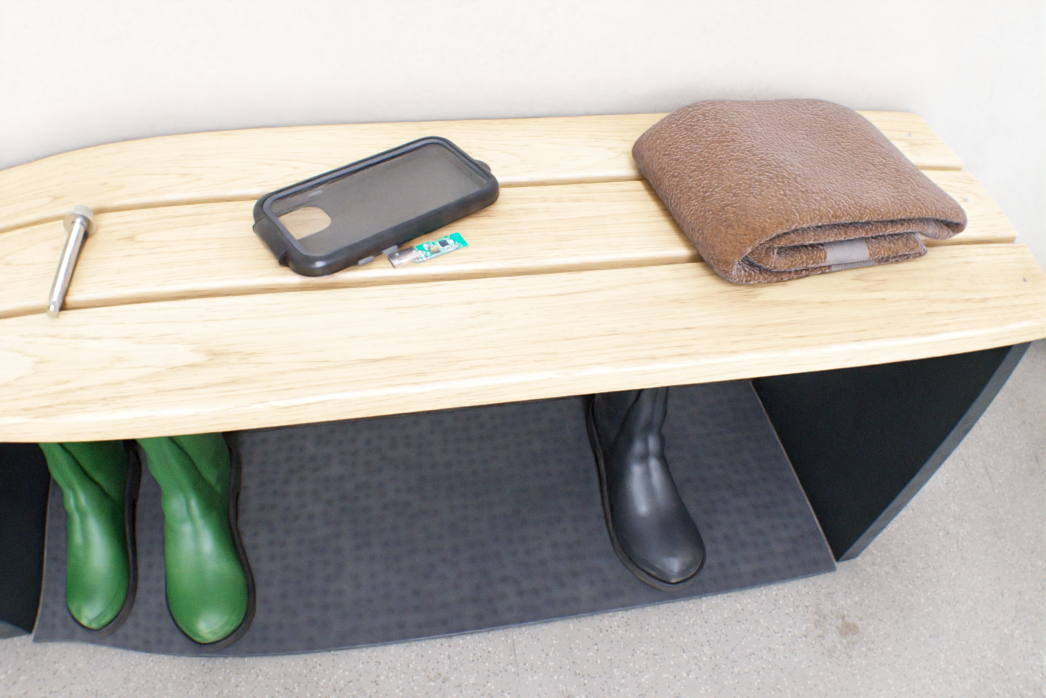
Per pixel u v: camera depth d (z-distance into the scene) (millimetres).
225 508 753
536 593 748
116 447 751
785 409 893
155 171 521
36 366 383
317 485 821
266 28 520
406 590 741
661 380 429
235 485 789
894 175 490
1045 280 504
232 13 504
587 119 610
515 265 474
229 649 679
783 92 645
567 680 693
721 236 454
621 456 783
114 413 367
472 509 812
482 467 852
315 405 388
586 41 575
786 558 792
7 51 461
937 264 501
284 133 565
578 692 685
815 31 600
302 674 676
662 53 595
